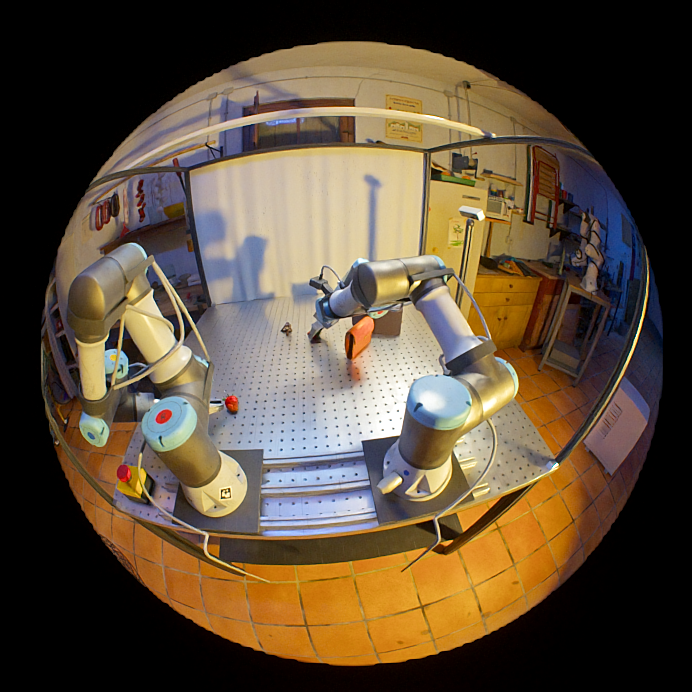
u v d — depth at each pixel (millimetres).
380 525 390
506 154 1562
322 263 1136
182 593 634
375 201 999
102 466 1155
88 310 174
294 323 974
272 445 533
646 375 1801
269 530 376
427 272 434
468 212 649
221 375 725
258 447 526
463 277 777
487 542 966
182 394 348
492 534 998
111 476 1119
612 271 2549
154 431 270
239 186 872
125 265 239
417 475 378
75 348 1394
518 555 852
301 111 413
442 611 689
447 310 421
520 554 853
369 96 1215
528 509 1066
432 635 561
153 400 438
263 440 542
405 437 364
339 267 1155
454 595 756
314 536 381
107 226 1253
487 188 1756
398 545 847
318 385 693
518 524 1008
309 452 521
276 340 878
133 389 1590
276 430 567
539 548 840
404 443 372
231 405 597
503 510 575
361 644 560
